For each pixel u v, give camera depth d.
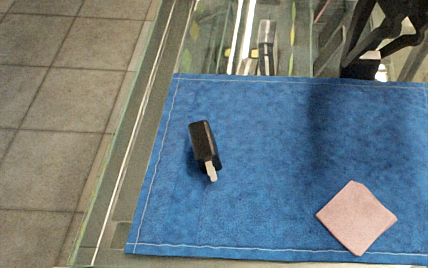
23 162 1.359
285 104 0.330
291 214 0.276
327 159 0.302
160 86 0.353
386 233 0.270
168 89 0.351
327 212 0.272
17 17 1.760
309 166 0.298
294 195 0.284
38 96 1.520
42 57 1.633
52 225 1.238
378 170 0.298
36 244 1.204
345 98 0.336
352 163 0.300
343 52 0.315
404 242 0.267
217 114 0.322
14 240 1.209
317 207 0.280
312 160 0.301
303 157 0.302
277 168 0.296
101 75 1.590
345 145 0.309
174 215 0.273
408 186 0.291
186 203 0.278
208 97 0.332
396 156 0.305
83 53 1.653
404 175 0.296
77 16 1.778
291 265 0.268
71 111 1.486
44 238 1.215
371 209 0.275
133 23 1.766
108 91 1.545
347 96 0.337
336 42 0.842
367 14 0.281
